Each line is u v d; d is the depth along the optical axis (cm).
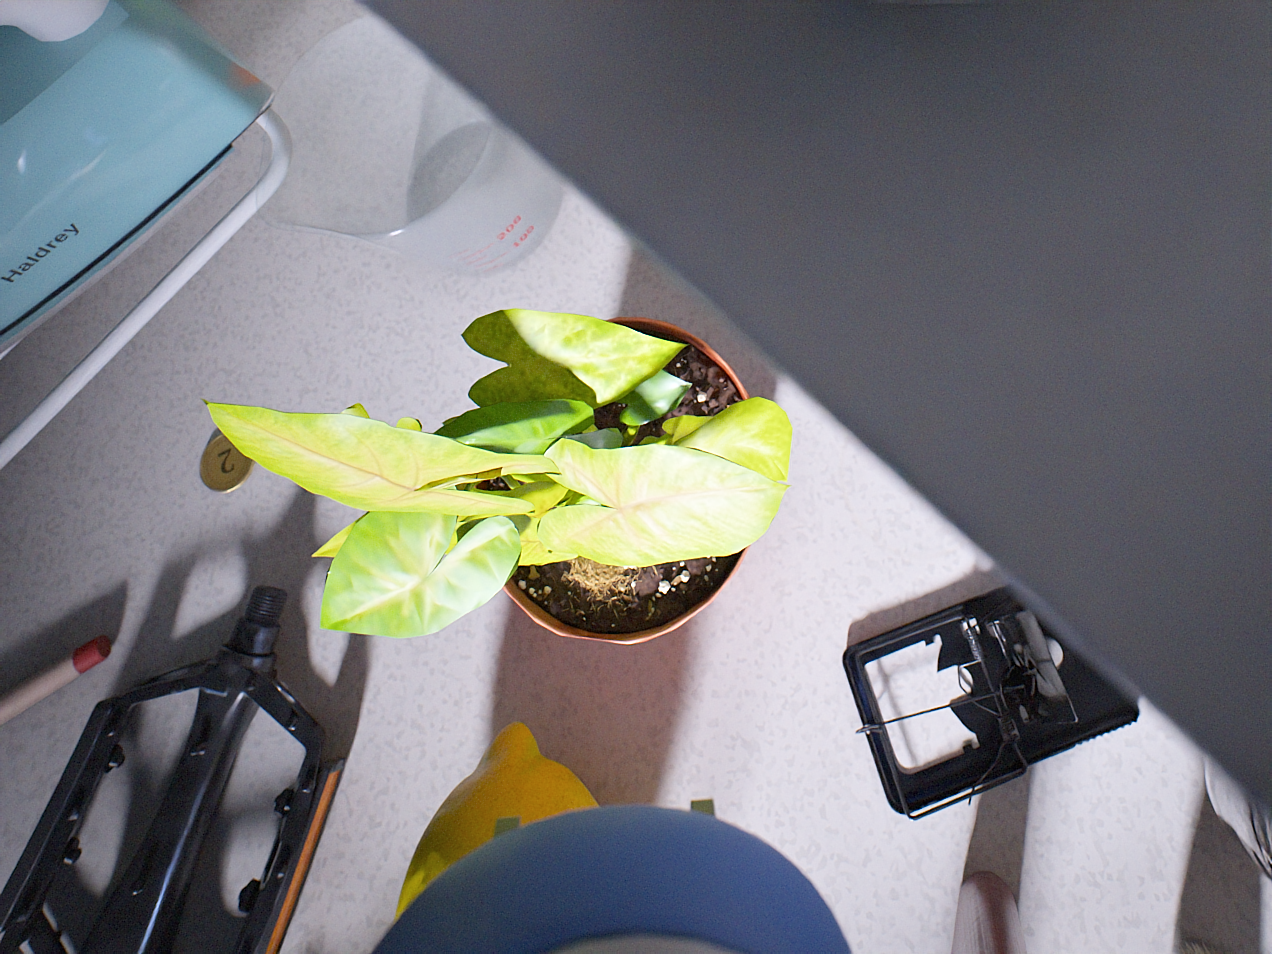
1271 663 7.3
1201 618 7.4
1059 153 8.7
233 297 55.5
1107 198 8.5
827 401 8.2
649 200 9.0
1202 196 8.4
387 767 47.0
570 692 47.1
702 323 52.1
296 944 45.4
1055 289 8.3
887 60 9.2
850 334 8.4
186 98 46.2
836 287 8.5
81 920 46.9
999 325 8.3
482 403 32.8
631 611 40.1
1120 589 7.6
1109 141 8.7
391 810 46.4
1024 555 7.7
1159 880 42.6
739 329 8.5
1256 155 8.5
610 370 32.5
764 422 35.1
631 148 9.1
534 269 54.1
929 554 47.4
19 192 44.0
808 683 46.2
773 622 47.2
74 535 52.2
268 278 55.7
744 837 18.0
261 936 43.7
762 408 35.0
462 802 41.4
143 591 50.9
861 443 8.1
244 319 55.0
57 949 46.2
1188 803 43.3
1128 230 8.4
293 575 50.3
